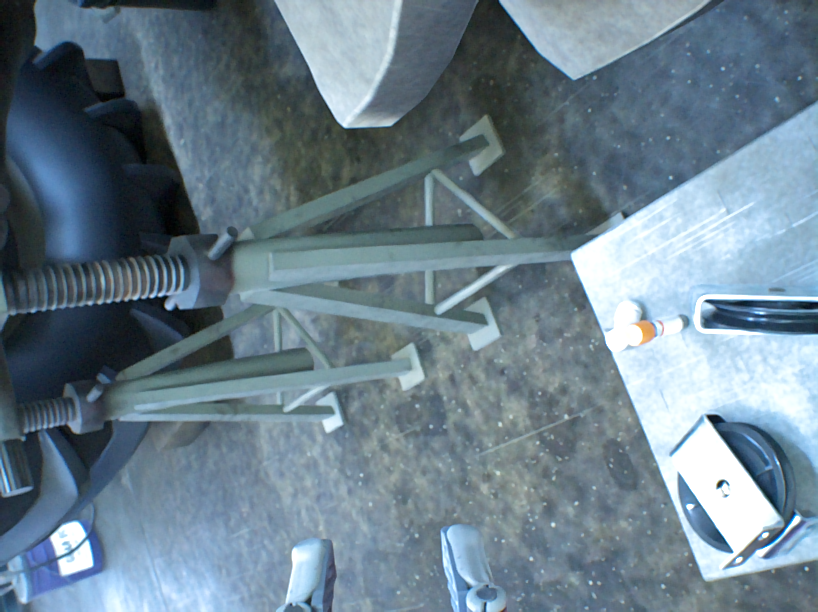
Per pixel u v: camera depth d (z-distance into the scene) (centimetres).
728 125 106.3
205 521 253.6
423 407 163.8
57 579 333.0
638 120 117.0
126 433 200.1
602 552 133.2
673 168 113.7
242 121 202.6
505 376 145.1
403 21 31.9
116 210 212.6
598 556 134.0
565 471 137.2
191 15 216.4
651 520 124.8
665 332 59.4
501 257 112.4
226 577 247.9
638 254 64.9
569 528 138.2
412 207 158.0
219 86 209.4
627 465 127.1
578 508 136.1
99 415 135.8
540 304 136.6
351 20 35.6
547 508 141.5
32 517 184.8
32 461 178.4
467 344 151.5
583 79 123.3
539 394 139.5
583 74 60.6
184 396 142.8
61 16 296.7
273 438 212.3
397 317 127.5
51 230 209.3
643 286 65.0
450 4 31.5
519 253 112.6
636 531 127.3
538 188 133.4
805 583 106.0
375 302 120.9
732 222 58.2
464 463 156.6
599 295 68.5
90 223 208.4
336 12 36.2
